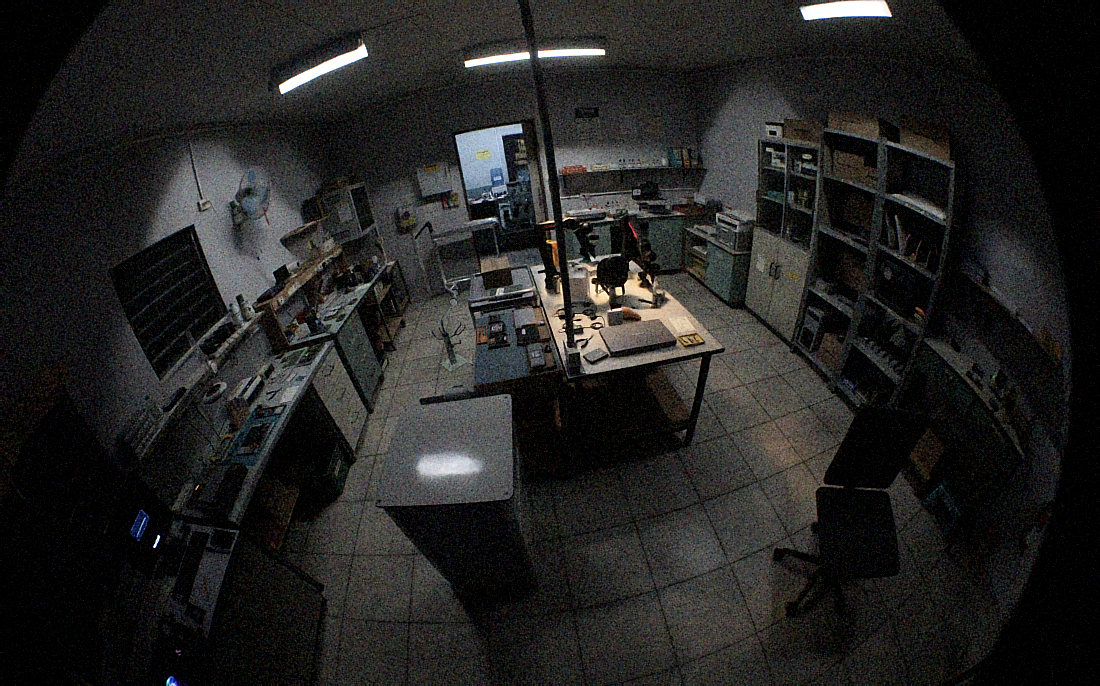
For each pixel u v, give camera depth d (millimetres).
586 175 3857
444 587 1466
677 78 3089
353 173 3516
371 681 1030
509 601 1378
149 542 678
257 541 1112
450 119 3319
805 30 920
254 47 798
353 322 2568
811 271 1998
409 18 1206
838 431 1686
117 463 734
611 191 3992
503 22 1566
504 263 2355
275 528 1532
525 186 6696
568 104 3323
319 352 2088
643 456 1961
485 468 997
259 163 2047
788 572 1137
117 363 828
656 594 1278
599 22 1642
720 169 3346
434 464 1034
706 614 1127
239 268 1913
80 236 490
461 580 1313
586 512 1728
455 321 3813
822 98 1436
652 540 1514
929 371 976
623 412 1998
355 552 1654
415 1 1028
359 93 2457
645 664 1015
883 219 1369
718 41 1712
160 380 1138
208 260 1574
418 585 1481
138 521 659
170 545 829
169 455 1115
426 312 4161
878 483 878
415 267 4338
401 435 1162
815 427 1781
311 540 1720
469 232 4159
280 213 2441
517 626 1268
